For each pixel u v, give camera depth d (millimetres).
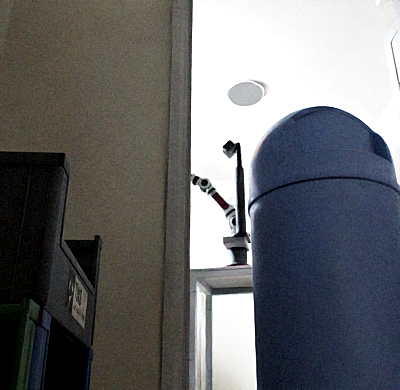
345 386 1149
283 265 1329
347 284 1239
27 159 843
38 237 790
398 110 2462
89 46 1797
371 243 1289
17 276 763
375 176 1373
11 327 703
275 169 1449
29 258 775
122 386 1329
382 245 1298
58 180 830
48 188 825
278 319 1292
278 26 3102
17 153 847
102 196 1555
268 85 3643
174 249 1475
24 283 759
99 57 1778
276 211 1400
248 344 4412
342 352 1178
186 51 1788
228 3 2933
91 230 1508
